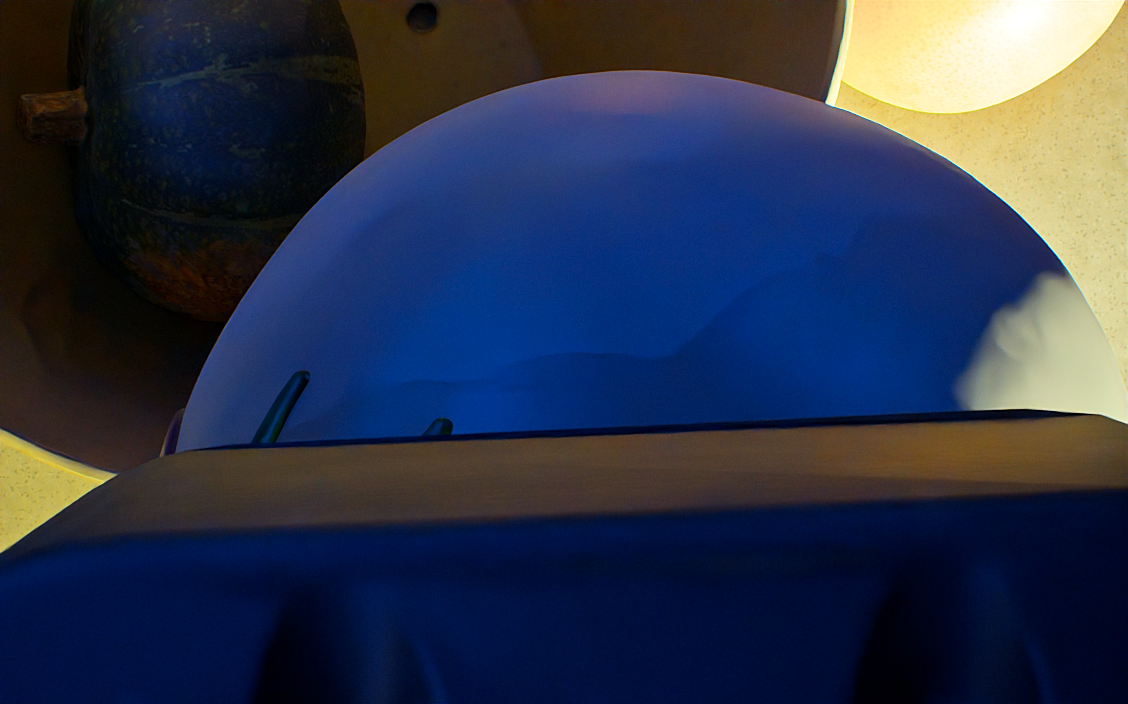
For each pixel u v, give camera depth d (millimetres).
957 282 217
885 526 80
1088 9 546
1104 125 594
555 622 80
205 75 516
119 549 81
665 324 207
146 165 520
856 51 553
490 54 591
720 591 80
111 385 542
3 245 552
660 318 208
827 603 80
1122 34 597
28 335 538
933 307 214
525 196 216
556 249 212
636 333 207
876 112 594
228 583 80
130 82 520
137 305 570
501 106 231
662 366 206
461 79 590
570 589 80
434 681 81
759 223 213
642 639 80
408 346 210
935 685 82
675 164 217
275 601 80
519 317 209
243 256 527
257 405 217
